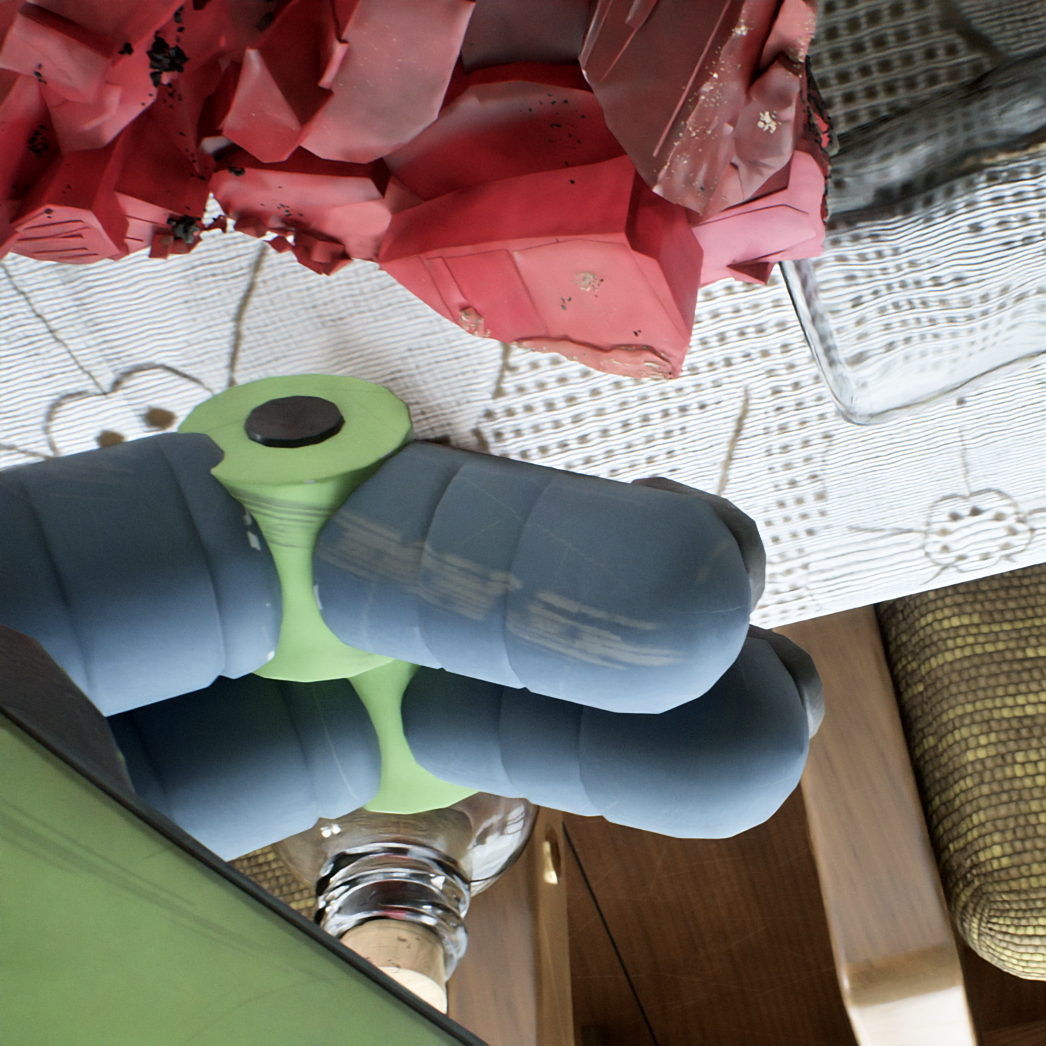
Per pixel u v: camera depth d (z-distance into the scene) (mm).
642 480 111
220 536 103
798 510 305
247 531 104
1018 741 379
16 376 274
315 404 110
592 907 1472
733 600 104
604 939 1499
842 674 392
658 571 101
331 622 108
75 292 266
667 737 112
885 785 372
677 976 1540
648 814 115
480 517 103
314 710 117
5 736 55
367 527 105
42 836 51
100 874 51
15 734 56
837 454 298
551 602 102
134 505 102
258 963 50
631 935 1499
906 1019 353
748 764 113
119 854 52
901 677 402
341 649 111
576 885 1453
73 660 101
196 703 115
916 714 394
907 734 397
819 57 255
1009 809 369
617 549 101
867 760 377
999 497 307
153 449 106
